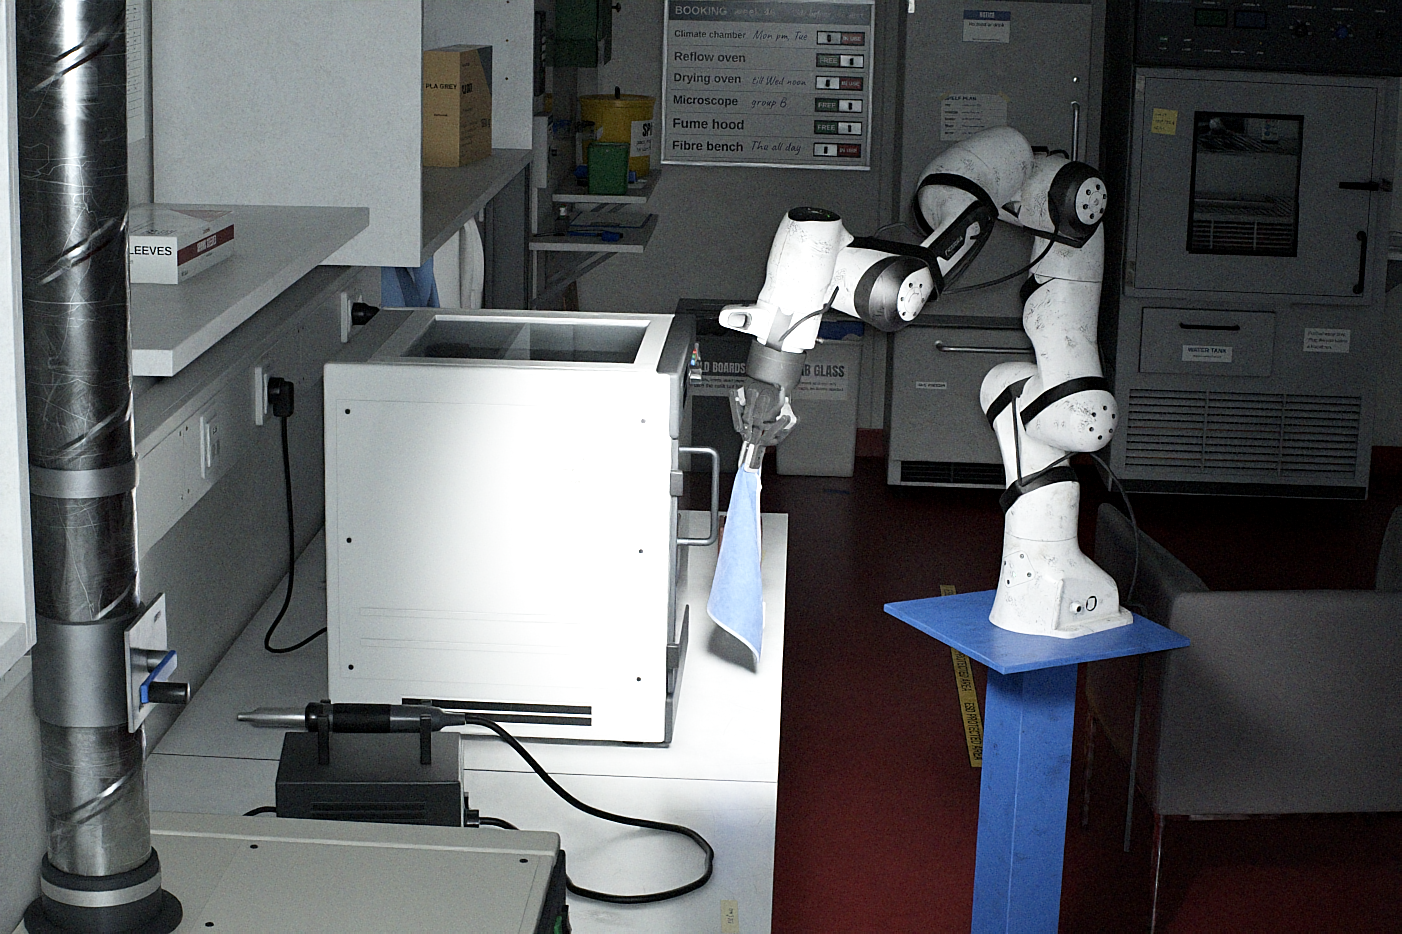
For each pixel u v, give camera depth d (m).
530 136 4.022
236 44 2.833
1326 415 7.617
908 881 4.870
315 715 2.608
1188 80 7.319
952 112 7.597
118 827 1.767
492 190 3.532
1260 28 7.272
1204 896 4.806
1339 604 4.369
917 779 5.442
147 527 2.648
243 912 1.839
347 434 2.929
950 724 5.809
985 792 3.714
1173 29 7.290
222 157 2.865
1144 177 7.395
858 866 4.943
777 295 3.150
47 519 1.709
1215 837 5.116
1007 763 3.650
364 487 2.943
